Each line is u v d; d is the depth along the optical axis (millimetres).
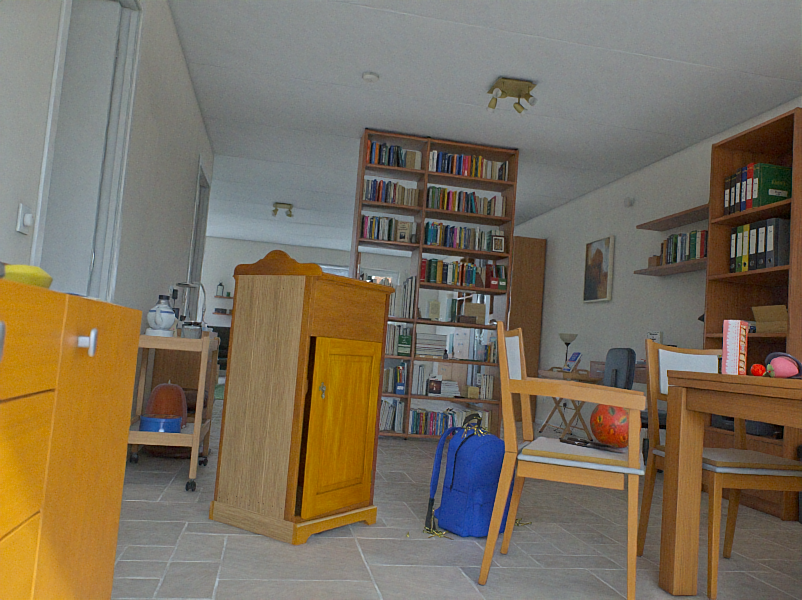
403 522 2998
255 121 5935
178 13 4039
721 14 3571
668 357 2830
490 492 2874
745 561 2802
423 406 9457
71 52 3120
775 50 3915
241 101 5460
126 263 3458
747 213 4183
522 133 5697
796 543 3182
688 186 5664
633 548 2108
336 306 2720
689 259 5225
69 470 1084
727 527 2819
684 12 3580
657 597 2272
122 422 1466
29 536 918
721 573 2605
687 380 2320
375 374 2942
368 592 2107
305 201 9134
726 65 4153
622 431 2372
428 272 5988
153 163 3921
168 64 4098
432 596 2116
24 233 2008
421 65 4502
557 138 5754
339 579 2204
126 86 3195
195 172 5820
